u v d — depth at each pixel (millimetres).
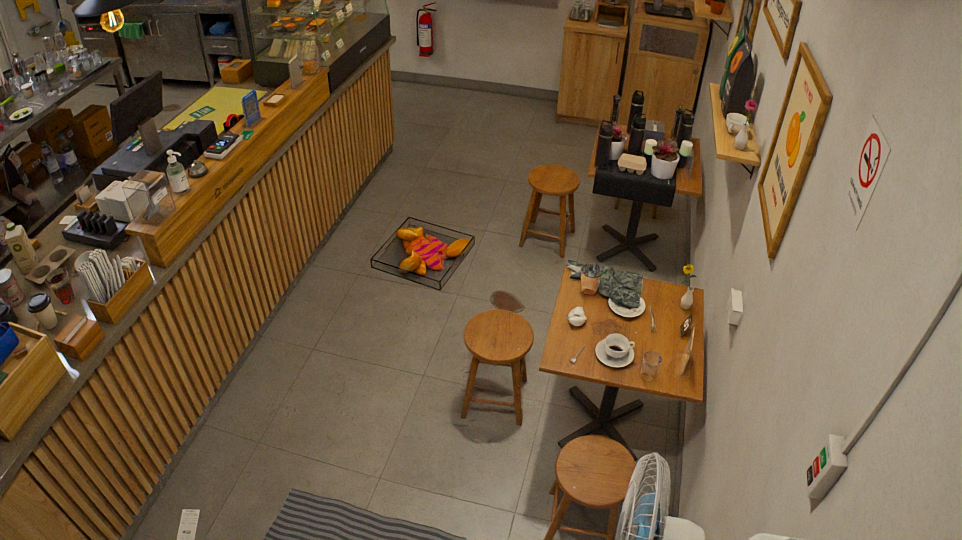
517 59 5171
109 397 2155
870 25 1210
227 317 2860
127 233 2231
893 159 1047
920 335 834
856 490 959
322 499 2571
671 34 4245
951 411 719
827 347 1255
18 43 5608
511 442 2817
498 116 5105
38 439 1745
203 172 2476
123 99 2413
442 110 5174
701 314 2475
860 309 1114
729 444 1911
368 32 3702
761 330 1821
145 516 2465
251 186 2783
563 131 4936
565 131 4937
